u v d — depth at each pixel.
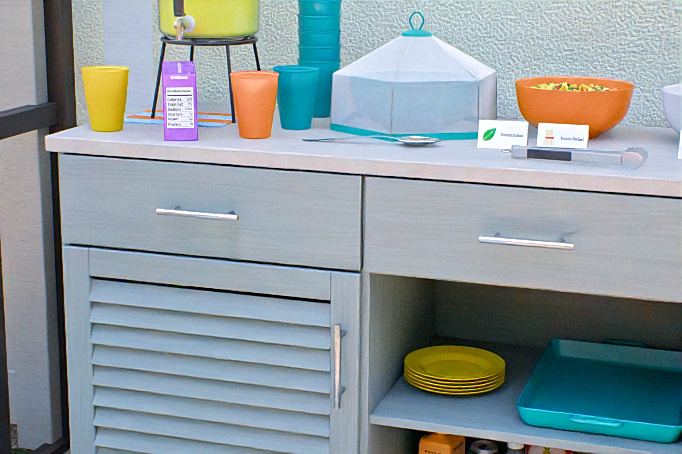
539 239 2.213
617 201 2.157
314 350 2.403
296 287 2.373
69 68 3.068
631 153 2.186
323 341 2.383
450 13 2.779
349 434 2.407
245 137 2.460
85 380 2.562
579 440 2.310
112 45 3.047
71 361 2.562
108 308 2.519
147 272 2.464
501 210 2.222
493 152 2.340
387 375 2.520
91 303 2.525
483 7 2.754
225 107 2.851
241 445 2.481
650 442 2.305
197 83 3.000
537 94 2.440
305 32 2.665
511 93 2.776
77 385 2.570
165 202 2.421
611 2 2.670
